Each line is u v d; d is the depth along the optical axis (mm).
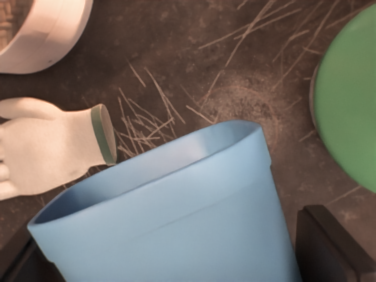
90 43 491
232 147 87
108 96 492
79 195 138
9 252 92
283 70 433
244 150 89
